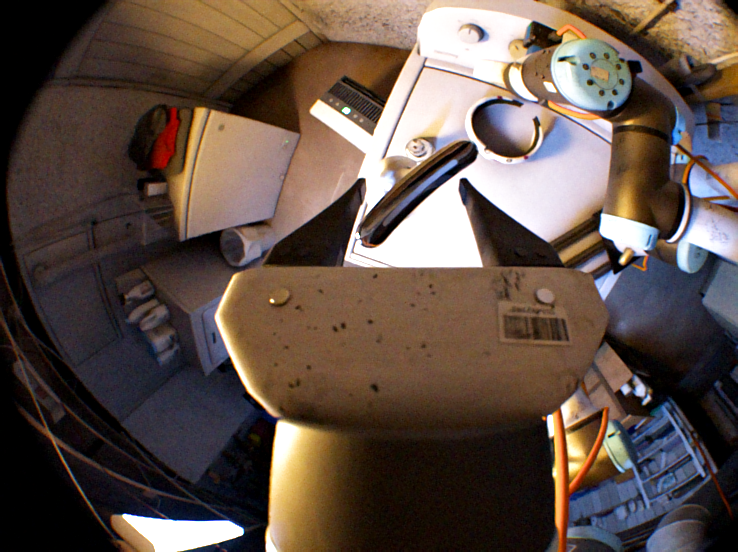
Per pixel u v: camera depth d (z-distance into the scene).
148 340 0.783
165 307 0.904
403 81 0.381
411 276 0.061
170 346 0.974
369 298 0.056
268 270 0.062
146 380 1.195
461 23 0.236
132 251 0.962
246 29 0.575
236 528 0.379
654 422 1.567
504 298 0.056
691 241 0.116
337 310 0.053
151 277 0.883
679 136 0.100
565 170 0.404
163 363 0.895
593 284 0.061
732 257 0.082
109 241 0.721
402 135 0.428
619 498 1.112
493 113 0.386
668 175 0.112
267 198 1.401
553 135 0.381
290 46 0.931
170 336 0.932
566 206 0.431
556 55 0.093
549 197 0.432
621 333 1.560
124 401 0.825
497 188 0.443
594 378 1.364
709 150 0.414
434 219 0.485
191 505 0.414
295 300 0.055
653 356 1.599
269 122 1.328
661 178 0.114
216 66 0.740
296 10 0.596
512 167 0.422
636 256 0.413
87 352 0.508
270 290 0.057
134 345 1.073
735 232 0.072
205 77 0.771
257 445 2.375
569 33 0.175
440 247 0.504
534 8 0.167
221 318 0.051
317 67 1.140
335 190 1.474
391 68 1.118
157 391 1.300
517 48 0.244
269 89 1.220
